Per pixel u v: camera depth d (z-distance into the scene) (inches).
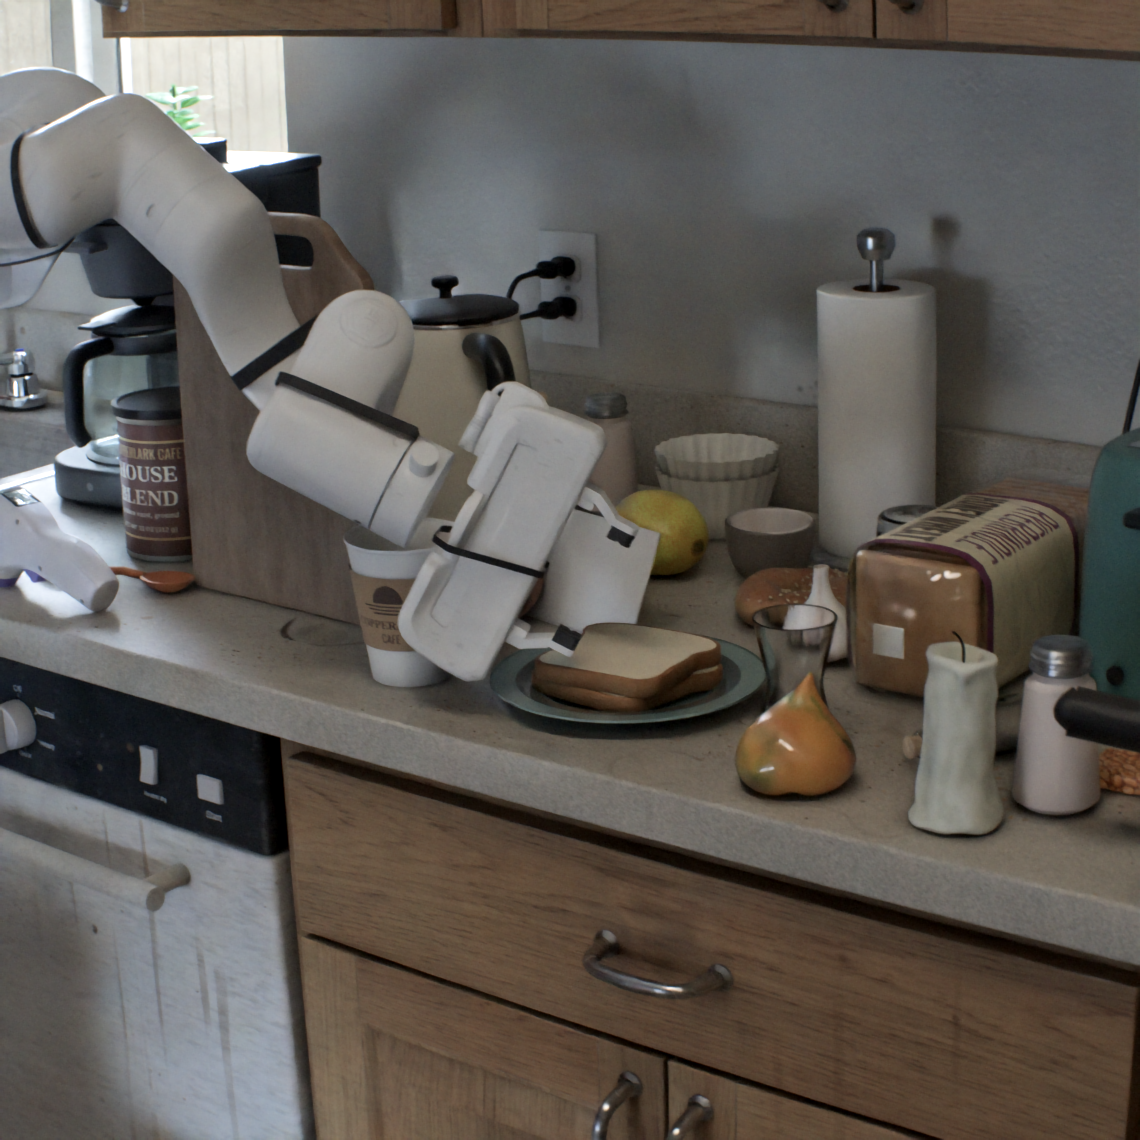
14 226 66.81
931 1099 58.18
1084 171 75.42
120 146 66.64
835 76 80.41
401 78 92.75
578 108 87.68
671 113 85.11
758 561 75.36
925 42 63.99
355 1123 72.66
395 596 67.12
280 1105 75.22
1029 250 77.46
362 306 64.86
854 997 58.93
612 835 63.78
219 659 71.31
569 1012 65.41
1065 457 77.66
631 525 64.10
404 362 65.13
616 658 65.91
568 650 64.74
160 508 81.11
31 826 80.01
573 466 63.32
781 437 84.71
